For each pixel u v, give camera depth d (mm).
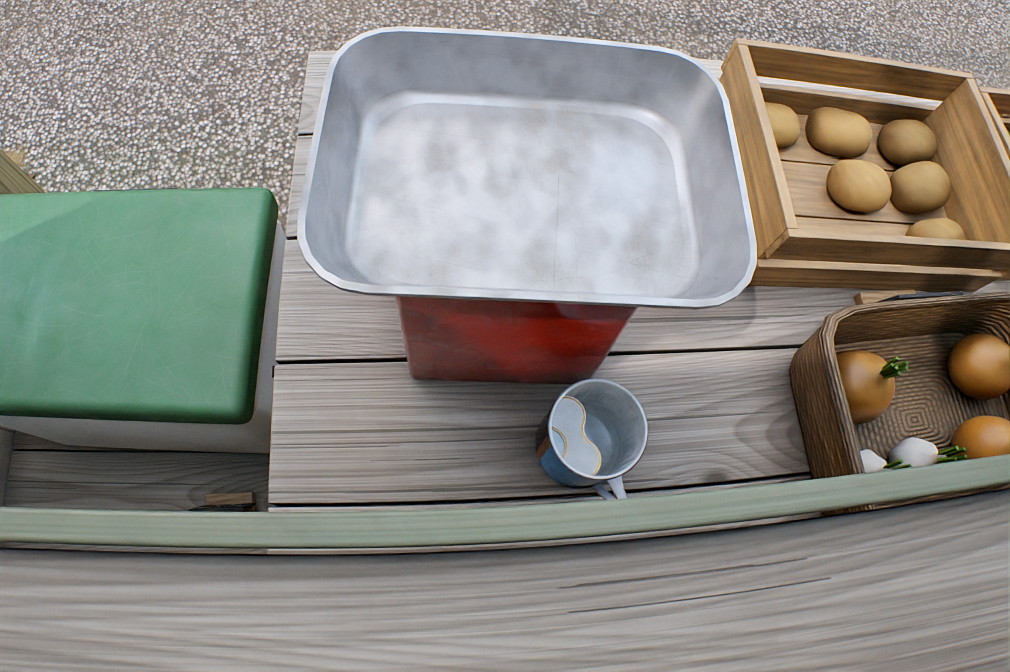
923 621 191
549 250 381
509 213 388
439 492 524
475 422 549
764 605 190
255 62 1756
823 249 541
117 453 939
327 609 180
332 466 524
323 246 338
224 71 1736
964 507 207
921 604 193
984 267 578
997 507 208
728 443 559
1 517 168
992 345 549
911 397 582
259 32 1803
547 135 413
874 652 186
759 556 196
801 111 703
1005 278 649
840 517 203
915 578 196
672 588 191
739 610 189
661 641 184
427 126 408
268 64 1756
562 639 183
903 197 644
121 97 1678
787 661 184
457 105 417
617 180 404
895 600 193
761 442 561
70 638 169
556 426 463
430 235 378
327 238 346
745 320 606
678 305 322
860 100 678
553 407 462
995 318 579
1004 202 585
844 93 677
